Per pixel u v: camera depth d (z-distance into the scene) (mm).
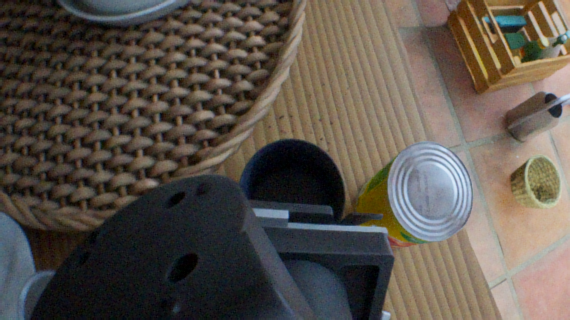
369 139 359
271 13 313
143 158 228
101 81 217
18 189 157
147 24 244
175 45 261
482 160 1113
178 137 251
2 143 149
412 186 259
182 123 260
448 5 1202
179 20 267
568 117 1396
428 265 359
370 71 377
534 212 1174
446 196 271
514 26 1268
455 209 273
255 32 319
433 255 364
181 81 272
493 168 1128
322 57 352
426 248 362
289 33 307
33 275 104
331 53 358
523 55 1164
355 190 339
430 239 257
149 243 52
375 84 377
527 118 1043
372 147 358
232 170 283
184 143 254
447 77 1122
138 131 233
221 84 276
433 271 360
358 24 383
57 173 181
